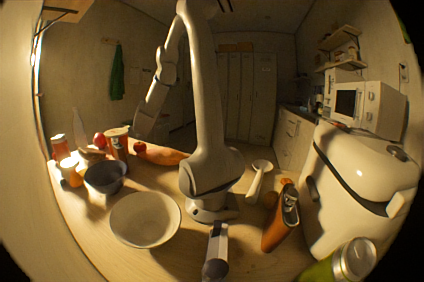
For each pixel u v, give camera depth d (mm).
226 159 200
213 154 194
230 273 94
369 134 97
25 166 59
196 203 225
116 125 1626
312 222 109
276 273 73
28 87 143
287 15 1299
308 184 160
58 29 551
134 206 190
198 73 192
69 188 212
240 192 284
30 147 109
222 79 2301
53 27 482
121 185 243
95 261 75
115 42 1313
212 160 191
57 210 117
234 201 226
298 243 112
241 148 2180
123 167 291
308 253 82
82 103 1107
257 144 2302
